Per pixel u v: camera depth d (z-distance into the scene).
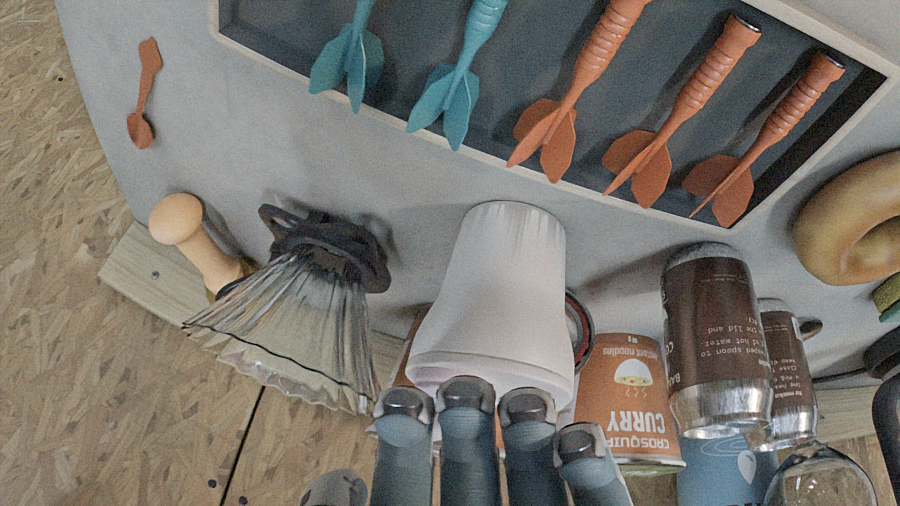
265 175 0.235
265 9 0.172
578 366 0.228
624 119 0.195
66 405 0.144
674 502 0.304
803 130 0.199
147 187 0.263
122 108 0.218
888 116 0.201
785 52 0.177
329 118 0.207
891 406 0.274
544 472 0.093
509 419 0.083
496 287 0.183
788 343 0.252
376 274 0.247
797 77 0.184
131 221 0.305
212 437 0.205
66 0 0.177
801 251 0.216
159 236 0.217
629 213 0.235
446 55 0.180
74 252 0.244
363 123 0.207
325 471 0.231
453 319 0.165
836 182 0.209
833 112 0.191
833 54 0.173
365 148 0.216
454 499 0.083
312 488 0.072
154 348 0.234
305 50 0.182
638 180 0.193
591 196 0.204
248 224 0.268
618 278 0.271
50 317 0.186
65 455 0.115
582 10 0.169
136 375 0.205
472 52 0.165
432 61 0.182
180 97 0.207
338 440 0.259
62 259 0.230
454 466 0.093
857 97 0.182
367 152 0.217
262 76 0.195
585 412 0.254
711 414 0.163
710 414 0.163
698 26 0.172
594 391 0.267
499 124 0.198
